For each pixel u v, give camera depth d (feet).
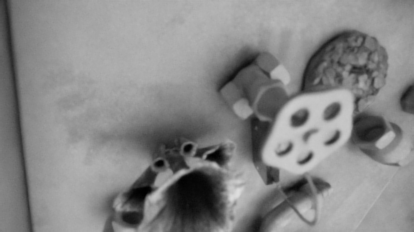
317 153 0.403
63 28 0.502
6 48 0.508
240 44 0.577
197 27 0.544
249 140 0.713
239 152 0.727
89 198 0.716
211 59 0.583
